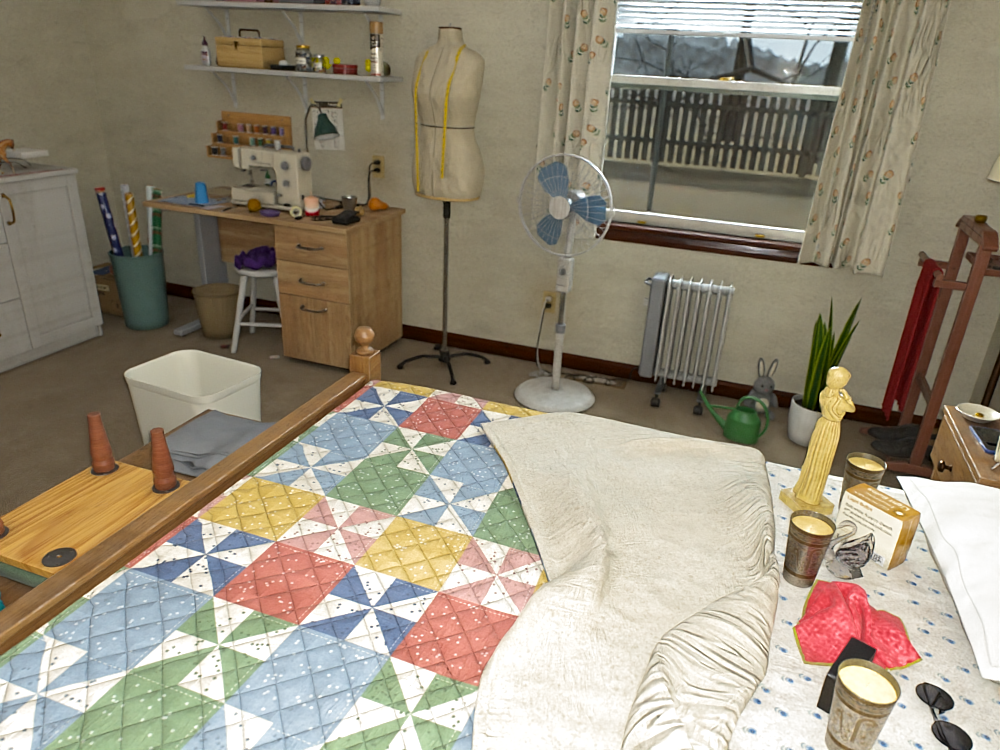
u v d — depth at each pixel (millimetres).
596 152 3244
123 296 3968
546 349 3858
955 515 1429
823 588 1310
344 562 1358
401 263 3914
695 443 1804
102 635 1162
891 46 2719
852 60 2812
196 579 1295
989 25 2719
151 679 1087
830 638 1223
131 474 1745
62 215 3580
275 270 3690
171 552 1360
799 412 3114
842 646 1202
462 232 3780
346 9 3319
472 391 3518
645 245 3473
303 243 3434
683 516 1535
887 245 2973
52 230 3543
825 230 3085
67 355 3678
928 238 3049
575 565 1311
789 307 3348
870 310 3232
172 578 1294
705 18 2986
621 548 1420
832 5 2820
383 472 1658
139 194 4433
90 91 4228
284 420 1827
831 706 1029
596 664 1144
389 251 3758
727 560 1402
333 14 3586
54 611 1231
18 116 3853
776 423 3359
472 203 3701
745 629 1167
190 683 1083
